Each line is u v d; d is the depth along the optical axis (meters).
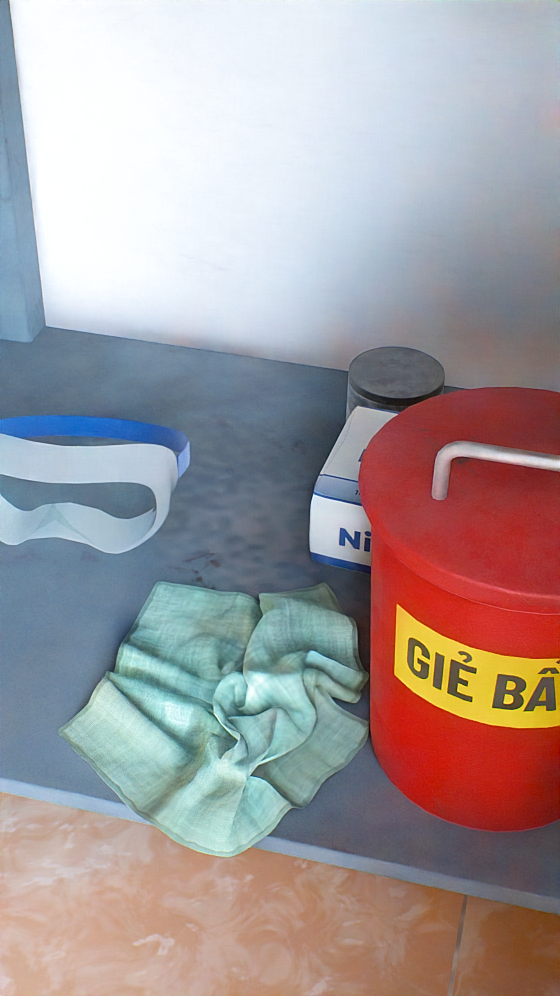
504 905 1.009
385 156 1.097
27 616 0.898
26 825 1.062
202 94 1.104
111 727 0.811
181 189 1.164
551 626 0.640
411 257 1.148
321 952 0.974
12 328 1.180
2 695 0.839
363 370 1.047
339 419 1.097
